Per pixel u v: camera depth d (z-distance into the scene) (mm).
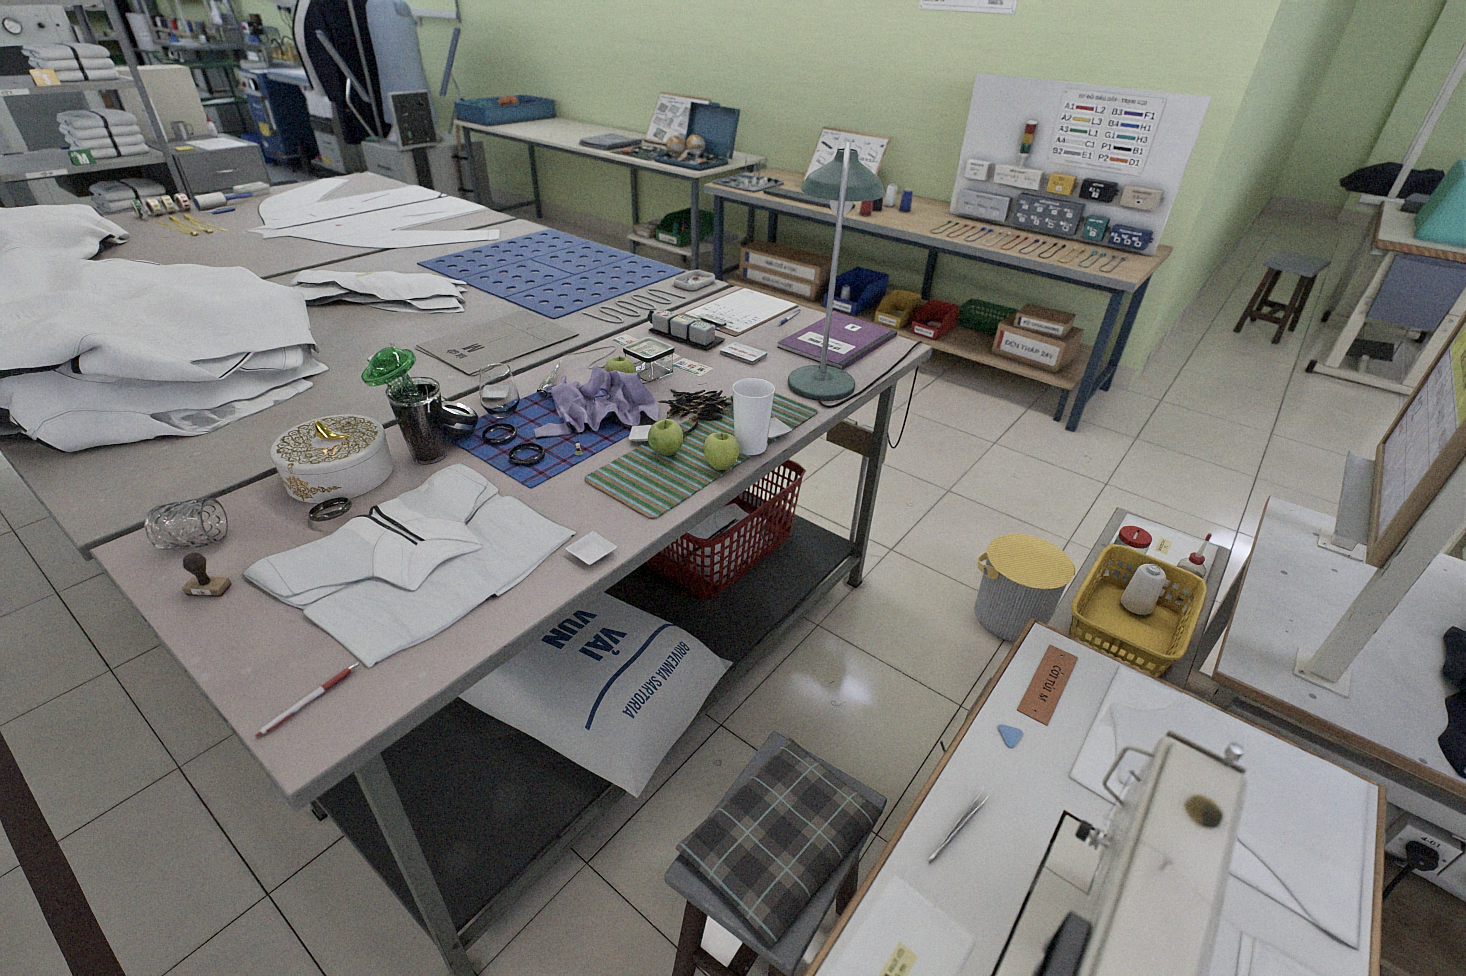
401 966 1504
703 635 2074
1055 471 3139
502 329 2019
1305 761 1107
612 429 1602
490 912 1464
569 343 1971
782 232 4724
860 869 1700
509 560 1231
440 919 1307
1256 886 954
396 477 1429
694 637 1870
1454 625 1371
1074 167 3290
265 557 1209
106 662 2125
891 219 3610
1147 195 3120
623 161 4388
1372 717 1188
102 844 1689
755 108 4447
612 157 4429
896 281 4369
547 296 2234
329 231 2704
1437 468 1038
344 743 939
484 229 2805
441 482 1377
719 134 4322
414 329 2013
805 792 1331
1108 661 1269
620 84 5019
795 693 2114
